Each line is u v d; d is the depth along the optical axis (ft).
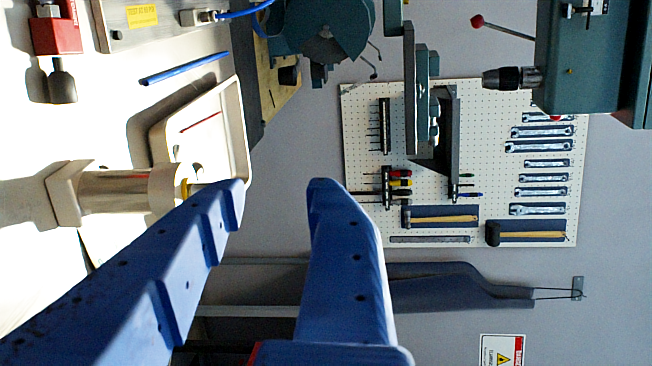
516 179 7.097
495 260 7.611
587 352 7.958
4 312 1.244
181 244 0.321
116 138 1.746
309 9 4.673
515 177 7.089
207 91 2.338
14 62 1.294
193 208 0.354
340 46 4.815
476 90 6.753
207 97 2.303
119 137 1.765
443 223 7.440
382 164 7.242
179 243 0.321
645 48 3.160
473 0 6.445
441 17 6.554
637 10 3.221
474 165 7.097
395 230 7.563
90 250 1.565
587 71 3.350
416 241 7.561
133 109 1.862
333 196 0.360
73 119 1.520
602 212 7.181
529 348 8.052
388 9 3.467
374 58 6.820
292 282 8.135
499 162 7.043
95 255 1.584
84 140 1.570
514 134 6.891
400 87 6.850
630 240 7.272
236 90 2.762
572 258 7.462
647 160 6.871
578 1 3.217
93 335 0.258
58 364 0.239
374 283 0.284
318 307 0.269
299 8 4.679
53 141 1.430
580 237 7.341
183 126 2.267
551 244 7.362
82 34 1.573
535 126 6.825
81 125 1.557
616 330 7.774
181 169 1.402
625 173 6.962
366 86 6.897
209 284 8.324
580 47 3.306
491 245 7.271
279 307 6.669
